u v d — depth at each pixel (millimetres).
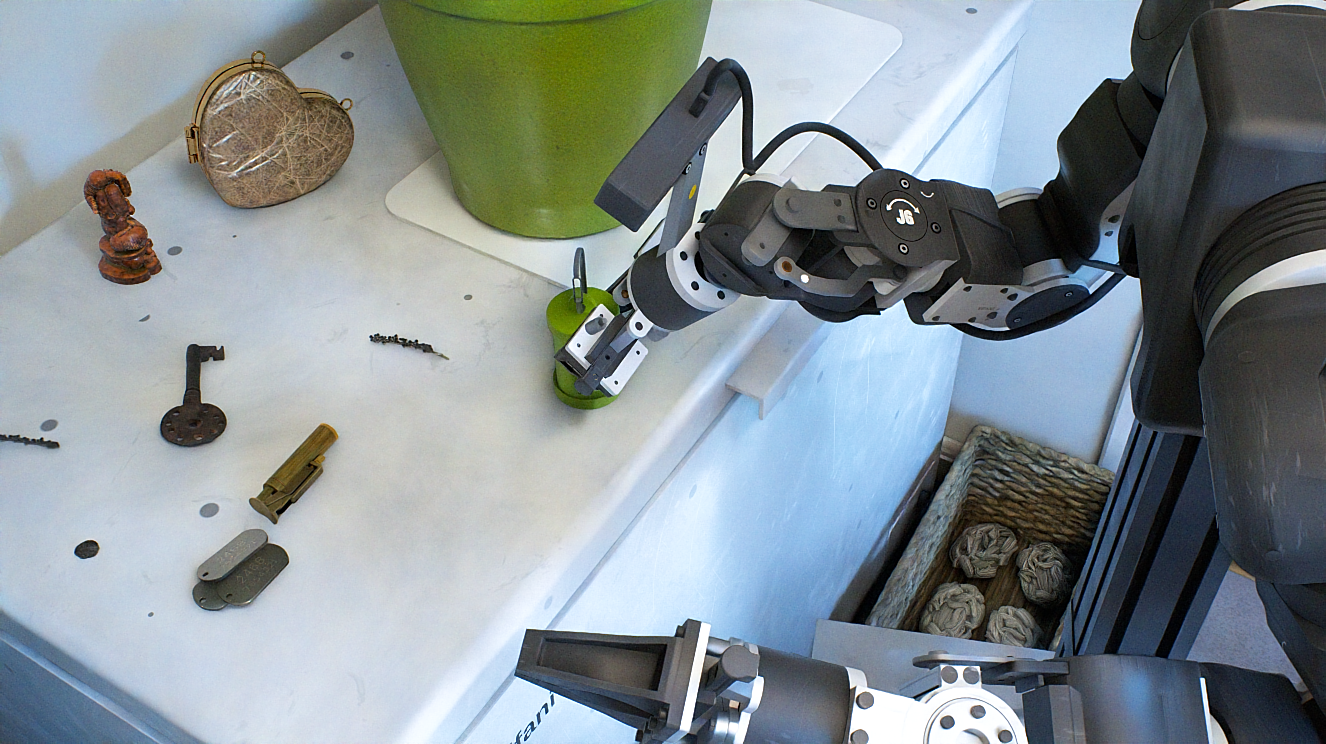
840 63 1295
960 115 1350
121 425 969
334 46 1337
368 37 1348
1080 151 809
